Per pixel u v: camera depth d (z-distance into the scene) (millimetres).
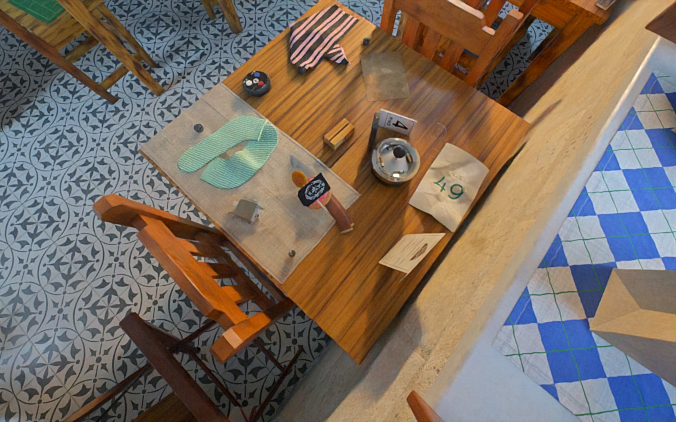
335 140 682
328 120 737
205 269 586
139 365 1201
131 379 725
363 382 530
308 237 635
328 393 690
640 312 264
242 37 1803
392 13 845
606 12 875
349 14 861
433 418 213
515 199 518
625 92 387
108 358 1208
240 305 1206
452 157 689
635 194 334
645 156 351
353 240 635
